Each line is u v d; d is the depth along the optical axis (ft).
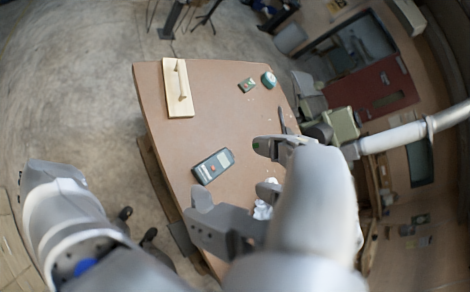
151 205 3.574
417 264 2.610
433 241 2.647
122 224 1.724
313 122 3.420
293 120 2.779
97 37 3.414
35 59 1.894
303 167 0.248
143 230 3.288
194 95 1.742
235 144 1.899
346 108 2.779
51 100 2.447
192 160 1.551
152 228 3.375
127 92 3.829
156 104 1.466
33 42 1.619
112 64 3.667
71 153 2.692
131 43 4.118
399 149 6.805
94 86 3.282
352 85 7.860
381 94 6.559
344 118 2.868
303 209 0.187
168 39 4.945
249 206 1.792
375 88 6.779
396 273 3.292
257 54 7.902
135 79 1.406
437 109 4.152
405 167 6.639
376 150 2.526
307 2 7.901
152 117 1.416
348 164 8.471
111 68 3.636
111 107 3.502
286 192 0.224
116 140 3.440
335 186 0.194
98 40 3.434
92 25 3.291
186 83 1.638
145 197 3.543
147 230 3.337
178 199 1.376
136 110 3.895
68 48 2.768
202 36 5.971
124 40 3.983
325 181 0.206
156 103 1.468
